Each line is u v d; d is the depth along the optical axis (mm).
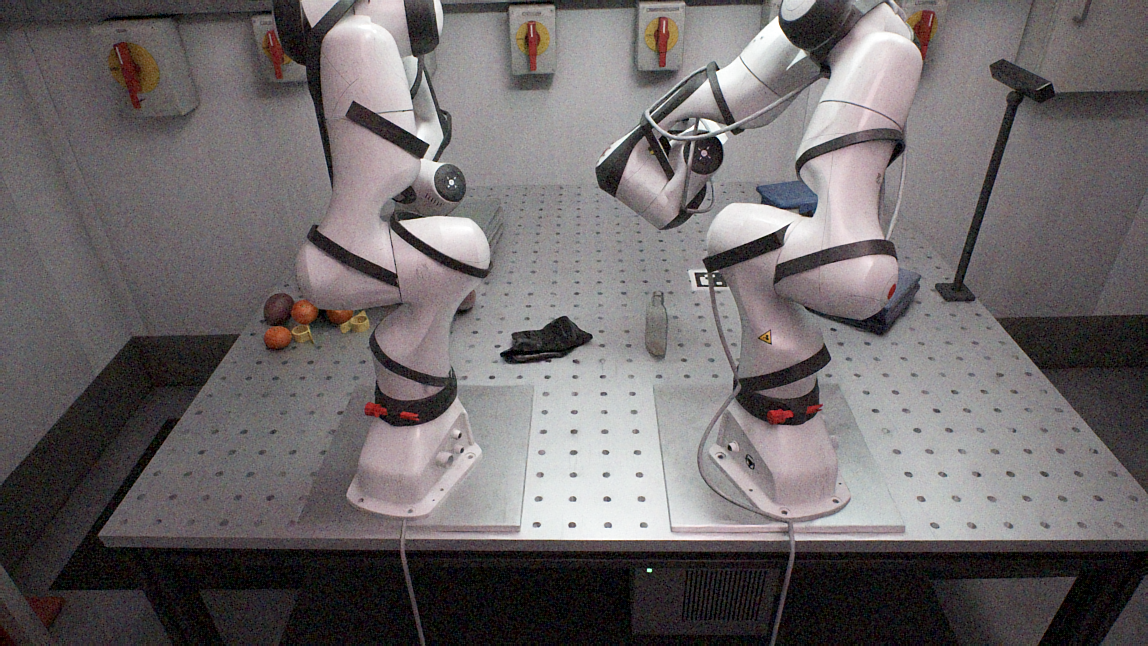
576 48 2123
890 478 1084
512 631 1624
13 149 2133
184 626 1170
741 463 1076
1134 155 2285
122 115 2110
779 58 1045
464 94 2199
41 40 2117
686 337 1416
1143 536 977
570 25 2088
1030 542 981
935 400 1232
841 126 884
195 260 2521
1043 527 1009
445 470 1087
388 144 880
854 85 882
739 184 2057
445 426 1065
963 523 1007
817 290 883
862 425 1185
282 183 2362
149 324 2671
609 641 1595
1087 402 2579
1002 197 2368
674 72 2158
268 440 1199
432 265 930
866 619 1620
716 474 1084
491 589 1719
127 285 2582
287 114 2236
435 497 1050
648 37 2006
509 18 1987
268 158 2315
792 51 1037
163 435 2576
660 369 1331
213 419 1249
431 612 1671
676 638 1596
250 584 2028
